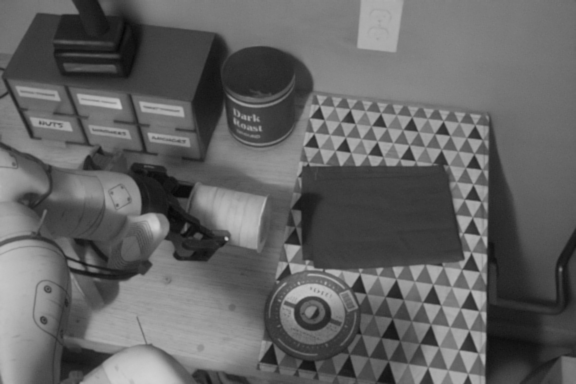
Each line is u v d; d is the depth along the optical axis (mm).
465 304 1097
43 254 532
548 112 1305
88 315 1095
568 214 1537
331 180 1225
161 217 736
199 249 819
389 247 1148
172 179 895
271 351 1056
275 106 1197
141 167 863
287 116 1242
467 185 1229
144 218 734
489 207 1566
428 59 1253
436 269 1133
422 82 1300
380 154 1270
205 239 853
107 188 731
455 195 1217
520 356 1991
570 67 1211
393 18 1187
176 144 1238
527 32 1168
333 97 1352
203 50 1203
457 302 1099
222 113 1333
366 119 1319
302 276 1125
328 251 1144
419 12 1174
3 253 525
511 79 1256
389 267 1136
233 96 1187
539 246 1652
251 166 1259
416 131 1301
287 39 1274
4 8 1336
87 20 1090
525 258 1703
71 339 1080
